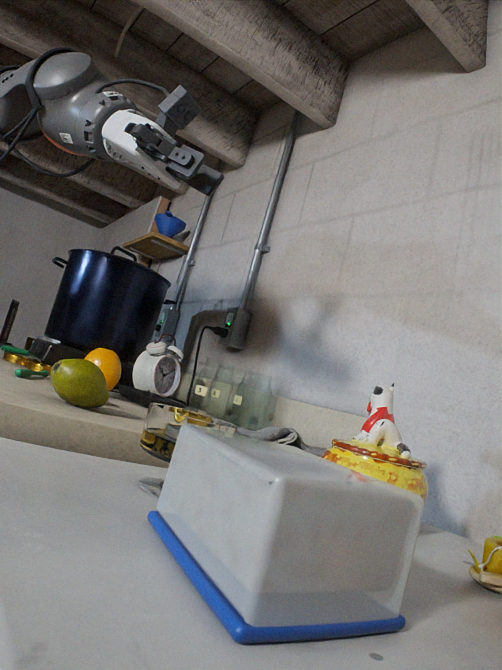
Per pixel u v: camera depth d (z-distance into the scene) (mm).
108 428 487
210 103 1473
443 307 760
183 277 1618
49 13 1138
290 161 1317
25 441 435
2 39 1086
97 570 203
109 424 498
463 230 768
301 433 926
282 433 766
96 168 2136
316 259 1081
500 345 655
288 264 1167
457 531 615
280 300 1148
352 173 1068
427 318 780
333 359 937
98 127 576
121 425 518
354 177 1057
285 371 1048
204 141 1468
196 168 498
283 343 1086
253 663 157
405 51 1036
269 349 1122
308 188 1199
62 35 1170
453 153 832
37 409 444
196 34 959
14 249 2568
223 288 1403
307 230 1145
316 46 1140
